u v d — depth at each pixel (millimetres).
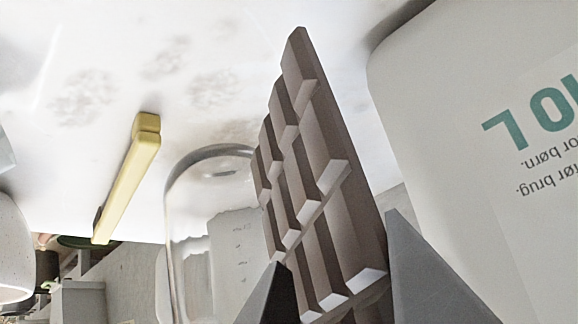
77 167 220
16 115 165
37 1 116
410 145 142
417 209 139
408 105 143
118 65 155
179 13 138
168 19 139
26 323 1845
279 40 163
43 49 136
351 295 77
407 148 143
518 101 111
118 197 223
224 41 157
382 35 172
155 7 133
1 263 188
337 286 80
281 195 113
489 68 121
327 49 174
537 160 104
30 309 2569
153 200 286
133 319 1071
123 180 206
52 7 120
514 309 100
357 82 203
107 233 280
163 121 199
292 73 98
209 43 156
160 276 297
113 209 238
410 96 143
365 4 153
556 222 97
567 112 99
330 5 150
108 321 1227
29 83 149
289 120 105
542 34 109
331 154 78
